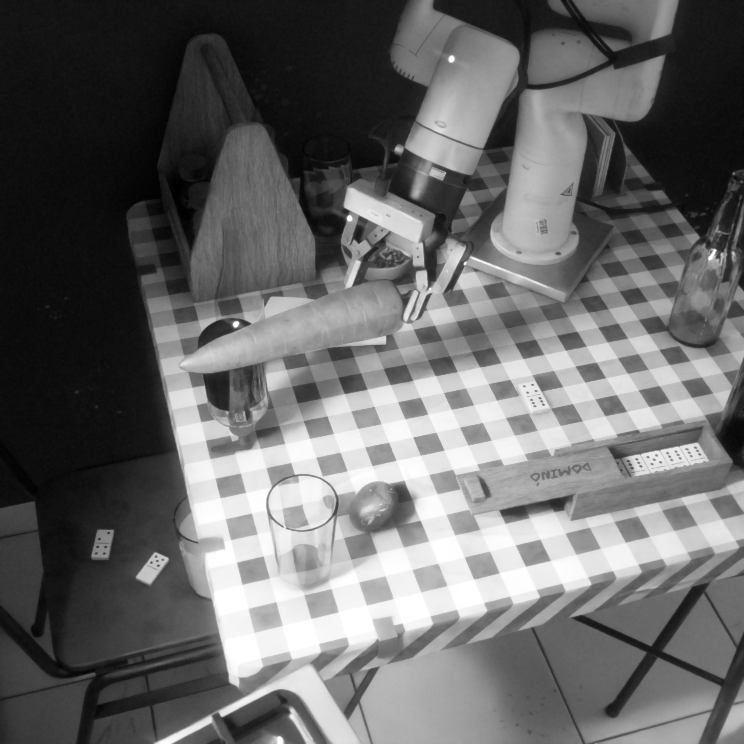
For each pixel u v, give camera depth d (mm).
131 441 2005
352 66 1588
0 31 1404
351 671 1139
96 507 1579
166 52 1490
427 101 1077
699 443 1284
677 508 1244
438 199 1088
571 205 1480
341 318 1113
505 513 1231
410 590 1156
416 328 1442
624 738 1833
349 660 1125
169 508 1582
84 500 1587
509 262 1515
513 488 1198
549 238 1500
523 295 1495
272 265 1461
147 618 1453
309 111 1620
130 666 1420
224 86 1377
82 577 1495
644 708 1873
